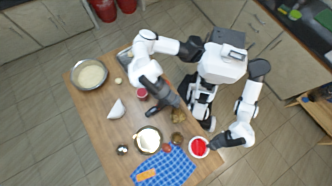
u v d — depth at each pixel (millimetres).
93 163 1763
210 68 913
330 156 1936
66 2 1856
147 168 1030
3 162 1719
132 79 612
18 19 1734
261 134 1985
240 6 1911
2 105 1936
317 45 1459
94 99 1178
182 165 1049
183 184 1010
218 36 949
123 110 1116
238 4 1921
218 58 909
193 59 981
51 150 1786
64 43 2304
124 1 2302
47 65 2162
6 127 1848
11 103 1950
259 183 1783
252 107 960
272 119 2064
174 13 2630
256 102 970
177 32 2489
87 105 1158
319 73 1527
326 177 1846
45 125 1879
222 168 1819
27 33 1949
